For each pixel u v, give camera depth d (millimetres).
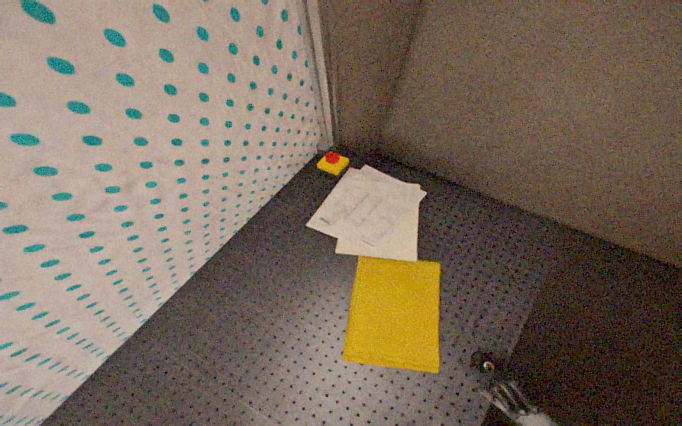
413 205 550
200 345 441
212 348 439
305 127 481
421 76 812
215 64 241
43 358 307
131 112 207
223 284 490
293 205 561
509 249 501
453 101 849
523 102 731
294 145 492
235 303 471
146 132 228
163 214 316
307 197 569
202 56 225
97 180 220
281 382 413
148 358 435
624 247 1220
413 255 495
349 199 561
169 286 449
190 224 378
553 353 1035
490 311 451
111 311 358
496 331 437
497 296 462
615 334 1058
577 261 1199
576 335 1061
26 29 136
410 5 565
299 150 526
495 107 793
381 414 390
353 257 503
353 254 498
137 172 247
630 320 1080
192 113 255
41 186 189
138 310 415
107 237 268
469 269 486
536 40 568
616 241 1203
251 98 310
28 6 131
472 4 559
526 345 1051
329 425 386
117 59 176
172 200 313
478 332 437
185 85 230
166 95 221
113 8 158
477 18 581
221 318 460
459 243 510
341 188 576
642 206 905
